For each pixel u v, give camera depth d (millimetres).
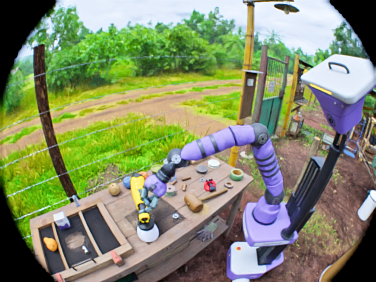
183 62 13220
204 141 642
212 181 1191
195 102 5967
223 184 1232
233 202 1405
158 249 748
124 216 911
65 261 508
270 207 799
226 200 1091
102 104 5679
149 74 11593
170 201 1061
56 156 944
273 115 3431
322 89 409
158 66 11874
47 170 2218
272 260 1064
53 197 1783
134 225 864
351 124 396
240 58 19128
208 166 1421
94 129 3691
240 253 1226
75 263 535
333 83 363
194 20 38421
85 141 3288
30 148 2770
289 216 875
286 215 888
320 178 564
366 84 251
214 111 5546
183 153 636
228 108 5841
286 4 1072
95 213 888
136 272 1036
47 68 6839
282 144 3613
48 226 665
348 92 291
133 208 975
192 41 11748
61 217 675
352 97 279
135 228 848
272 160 690
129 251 682
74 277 467
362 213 1500
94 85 8242
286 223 833
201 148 632
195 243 1355
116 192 1027
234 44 34717
